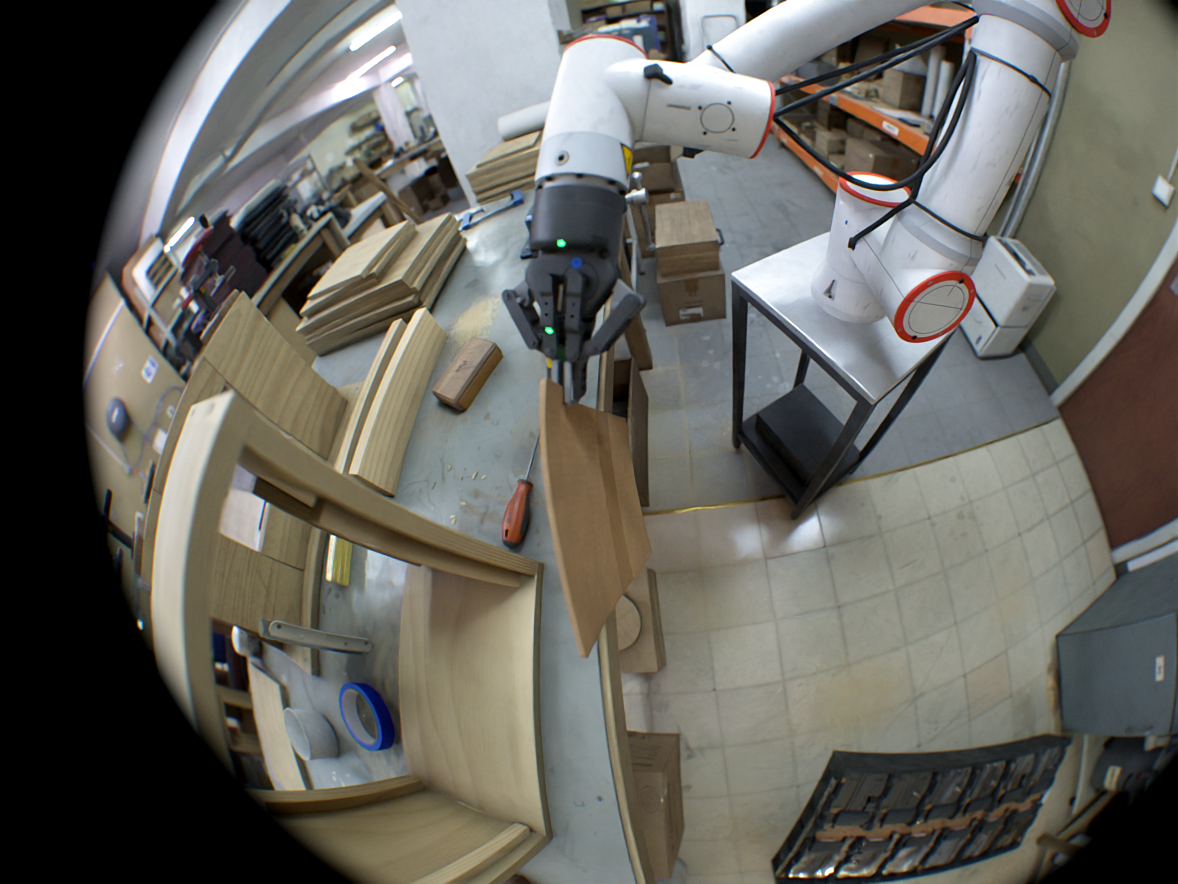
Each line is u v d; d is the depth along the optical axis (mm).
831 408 1293
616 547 358
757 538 1045
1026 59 118
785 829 421
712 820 474
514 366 475
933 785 356
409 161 2593
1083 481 904
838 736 625
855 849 264
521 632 258
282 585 205
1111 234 641
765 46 246
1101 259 733
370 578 289
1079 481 911
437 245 603
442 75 876
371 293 498
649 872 101
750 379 1404
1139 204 444
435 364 497
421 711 186
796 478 1001
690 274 1415
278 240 897
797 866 258
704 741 668
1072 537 791
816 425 985
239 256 621
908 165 1610
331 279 497
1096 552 708
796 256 663
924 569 899
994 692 564
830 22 216
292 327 1057
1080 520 816
